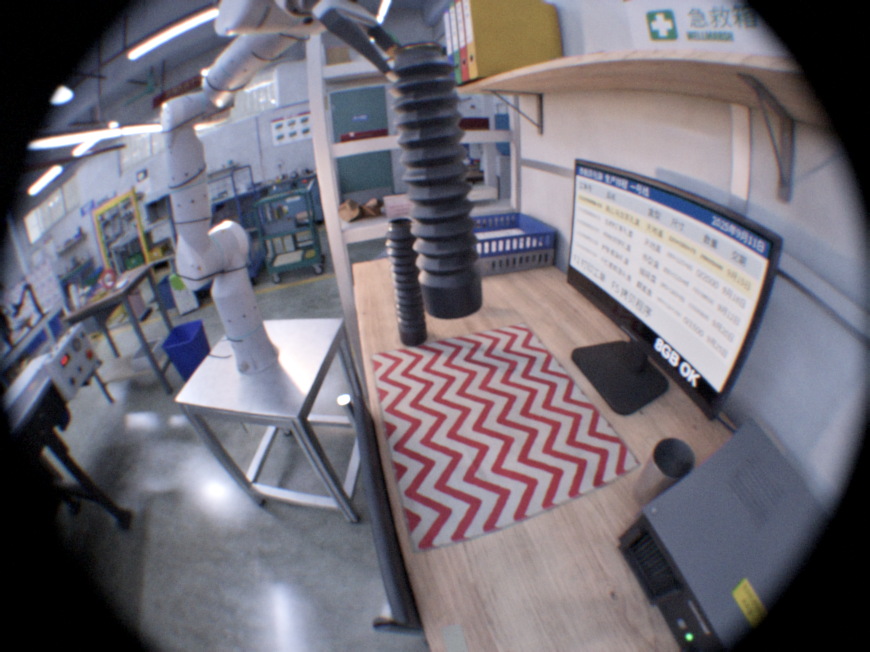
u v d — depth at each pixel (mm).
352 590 837
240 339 843
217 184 4448
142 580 581
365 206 1333
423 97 242
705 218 340
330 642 634
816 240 219
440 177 279
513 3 587
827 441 193
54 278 1633
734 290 312
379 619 249
